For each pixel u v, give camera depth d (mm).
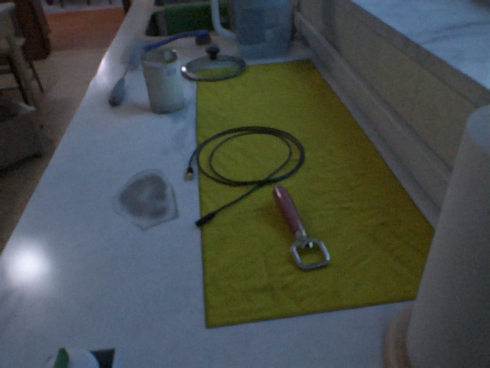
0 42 3011
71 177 666
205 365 386
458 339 289
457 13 704
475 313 268
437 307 298
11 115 2298
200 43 1223
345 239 510
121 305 449
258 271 476
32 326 434
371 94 740
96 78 1033
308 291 448
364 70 803
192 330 418
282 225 538
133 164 687
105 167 684
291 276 467
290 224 516
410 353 355
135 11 1625
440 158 563
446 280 281
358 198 574
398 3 786
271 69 1008
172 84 811
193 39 1261
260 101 859
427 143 594
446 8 735
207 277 473
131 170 672
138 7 1682
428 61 565
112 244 530
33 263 511
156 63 778
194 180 637
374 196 576
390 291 441
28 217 587
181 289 462
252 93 895
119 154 717
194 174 651
